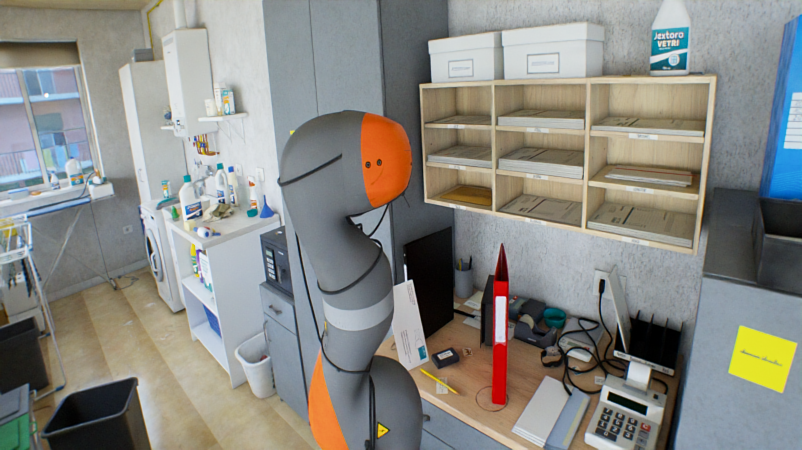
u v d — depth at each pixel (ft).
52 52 13.275
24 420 6.019
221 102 9.783
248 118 9.838
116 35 14.509
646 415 3.186
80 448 5.632
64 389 9.144
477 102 5.186
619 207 4.042
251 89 9.449
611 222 3.683
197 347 10.653
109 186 13.823
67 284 14.111
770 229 2.444
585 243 4.597
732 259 2.216
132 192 15.643
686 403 2.270
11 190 12.994
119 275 15.296
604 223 3.678
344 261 2.146
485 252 5.649
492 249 5.556
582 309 4.777
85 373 9.705
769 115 3.147
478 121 4.632
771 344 1.912
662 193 3.229
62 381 9.435
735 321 2.011
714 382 2.138
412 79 4.849
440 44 4.582
